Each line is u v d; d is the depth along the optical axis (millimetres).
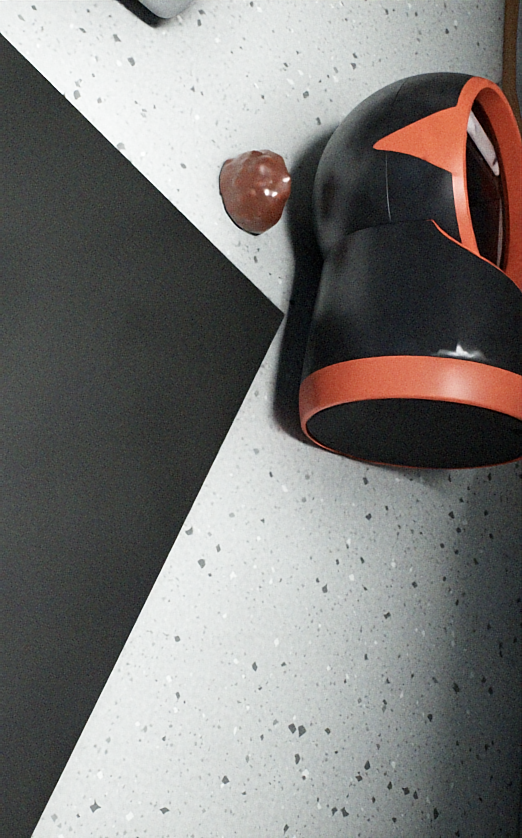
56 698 361
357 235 426
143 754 382
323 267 445
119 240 412
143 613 393
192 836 389
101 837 367
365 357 400
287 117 491
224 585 419
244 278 450
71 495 378
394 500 489
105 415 393
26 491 367
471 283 404
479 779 489
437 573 498
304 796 424
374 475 483
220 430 426
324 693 441
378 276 410
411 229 413
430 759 472
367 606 465
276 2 500
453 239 410
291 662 433
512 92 611
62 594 369
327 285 431
